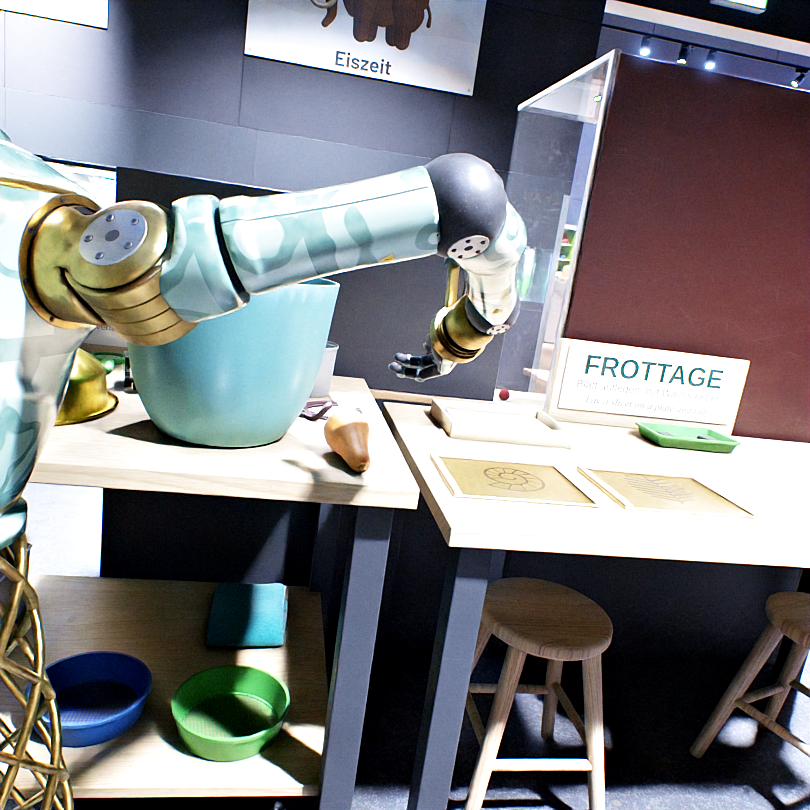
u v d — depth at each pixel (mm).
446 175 451
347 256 460
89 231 445
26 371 472
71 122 3594
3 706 1092
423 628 1763
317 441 1016
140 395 917
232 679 1195
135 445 886
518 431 1351
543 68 3893
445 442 1297
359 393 1388
